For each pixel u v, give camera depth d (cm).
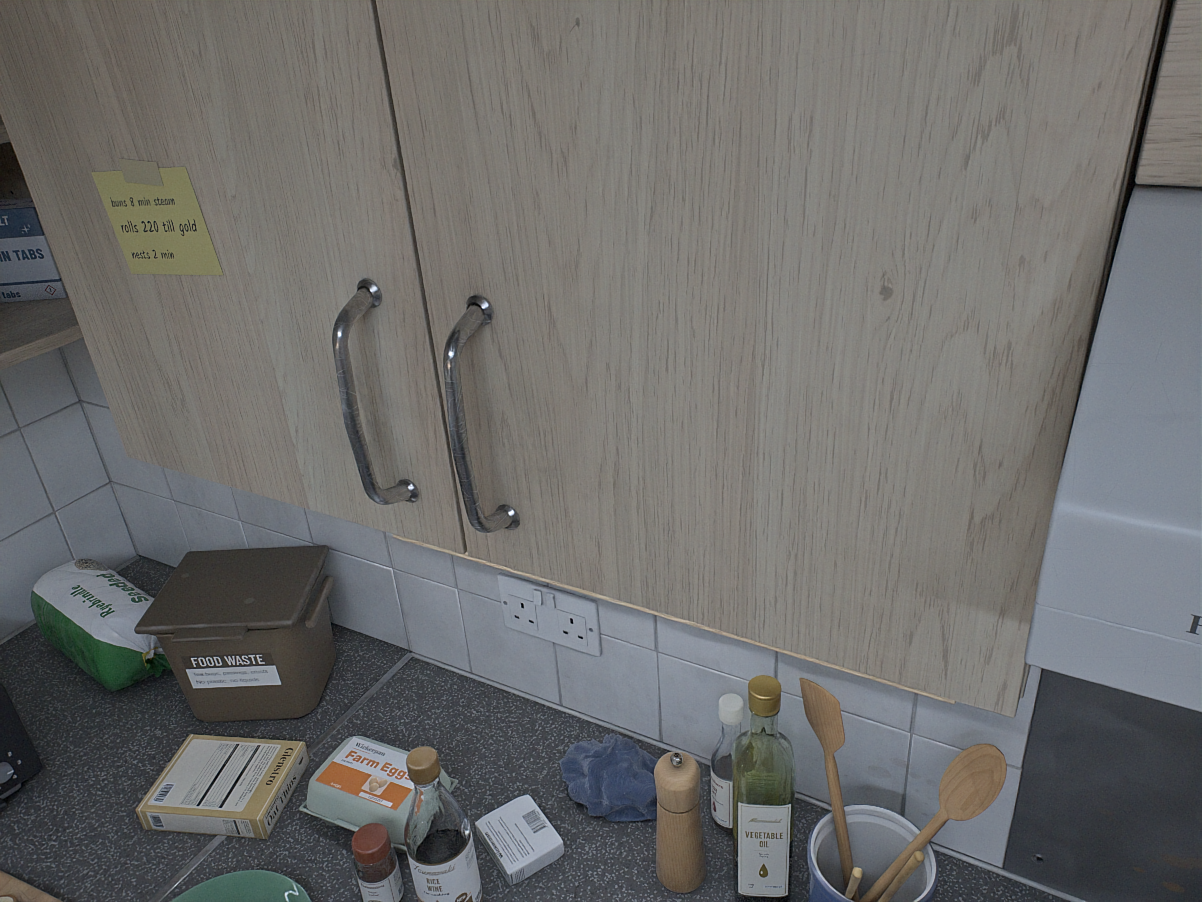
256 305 72.9
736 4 45.7
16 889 110.3
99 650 134.5
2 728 120.0
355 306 64.8
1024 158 42.7
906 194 45.8
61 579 144.5
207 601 126.6
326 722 131.5
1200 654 33.7
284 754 122.3
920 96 43.6
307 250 67.5
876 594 57.3
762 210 49.7
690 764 99.5
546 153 54.4
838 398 52.5
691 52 47.8
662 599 66.2
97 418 155.6
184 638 120.6
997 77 41.8
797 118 46.7
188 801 116.8
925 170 44.9
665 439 59.7
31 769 124.4
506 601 124.8
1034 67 41.0
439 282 62.8
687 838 101.7
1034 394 47.3
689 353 55.9
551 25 50.7
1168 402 34.6
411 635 140.5
